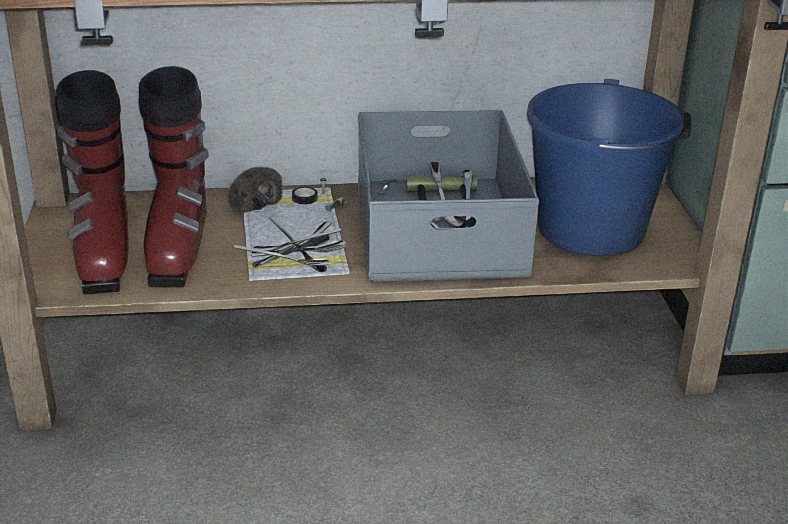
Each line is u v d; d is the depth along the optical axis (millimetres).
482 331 2329
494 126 2299
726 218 1947
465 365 2224
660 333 2332
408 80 2275
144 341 2280
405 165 2332
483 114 2284
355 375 2190
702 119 2182
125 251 2006
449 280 2028
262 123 2290
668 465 1972
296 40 2206
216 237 2153
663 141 1970
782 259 2002
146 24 2157
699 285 2051
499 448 2006
